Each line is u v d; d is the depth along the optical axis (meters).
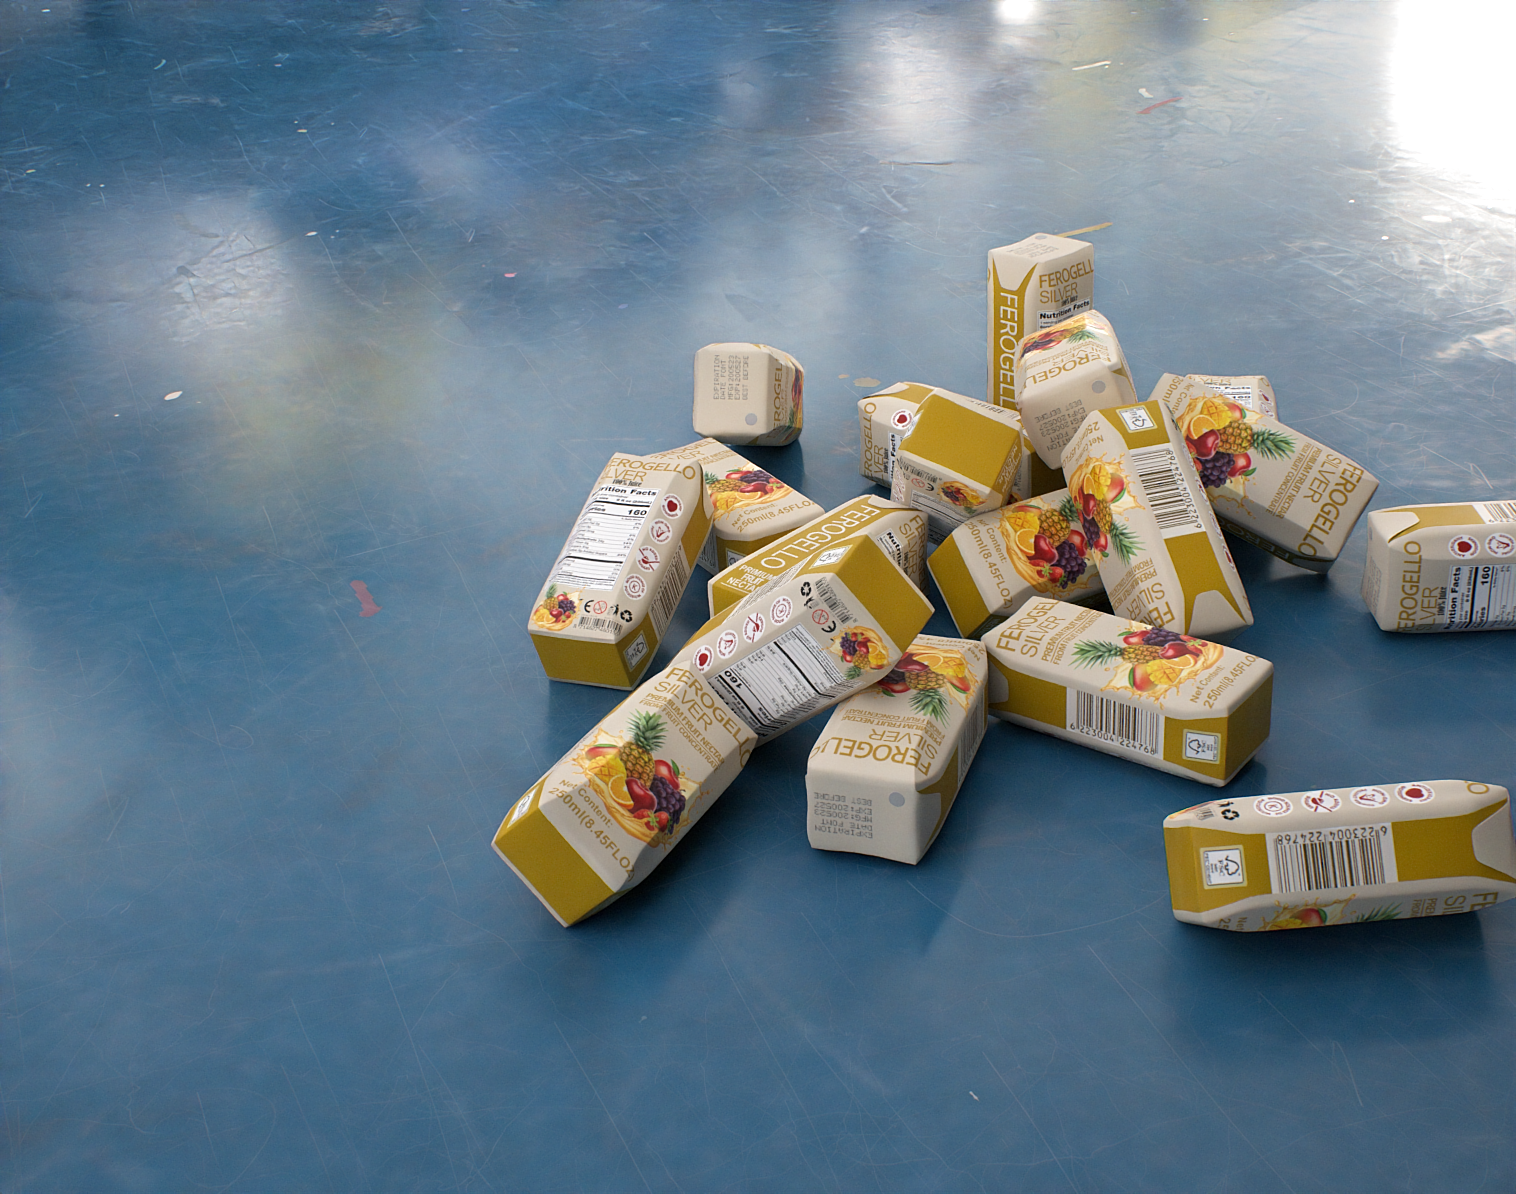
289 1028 0.642
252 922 0.693
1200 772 0.727
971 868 0.700
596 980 0.656
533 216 1.400
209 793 0.766
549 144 1.564
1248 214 1.326
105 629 0.888
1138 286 1.214
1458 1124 0.579
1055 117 1.562
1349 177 1.387
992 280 0.969
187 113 1.708
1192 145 1.475
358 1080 0.619
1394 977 0.638
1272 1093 0.594
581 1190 0.573
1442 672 0.801
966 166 1.456
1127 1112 0.590
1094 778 0.746
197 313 1.254
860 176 1.447
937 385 1.091
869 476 0.974
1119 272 1.238
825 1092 0.604
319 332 1.213
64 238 1.408
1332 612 0.848
